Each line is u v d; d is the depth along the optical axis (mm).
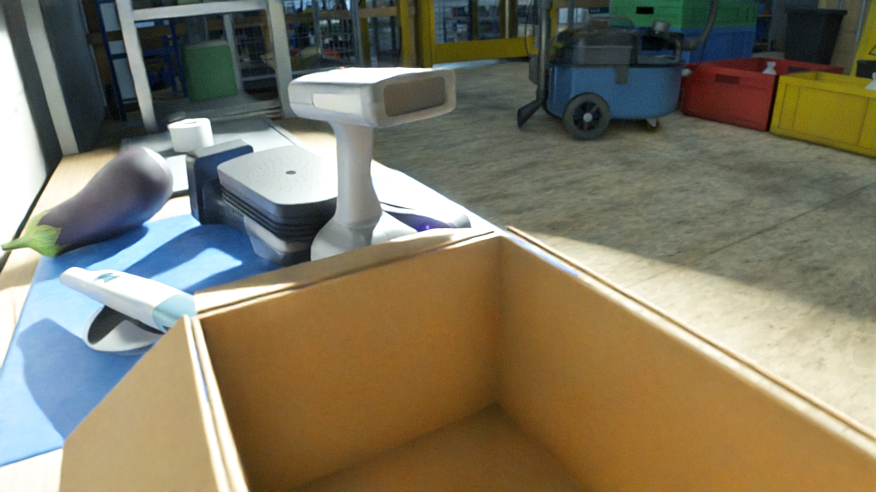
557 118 2188
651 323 245
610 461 295
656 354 245
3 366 473
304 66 2810
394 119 430
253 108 1674
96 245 735
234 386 291
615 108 1805
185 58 1953
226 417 269
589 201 1295
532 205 1286
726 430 216
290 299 289
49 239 663
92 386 446
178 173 1005
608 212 1225
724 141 1776
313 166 661
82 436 243
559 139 1865
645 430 263
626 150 1705
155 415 215
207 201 749
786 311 809
